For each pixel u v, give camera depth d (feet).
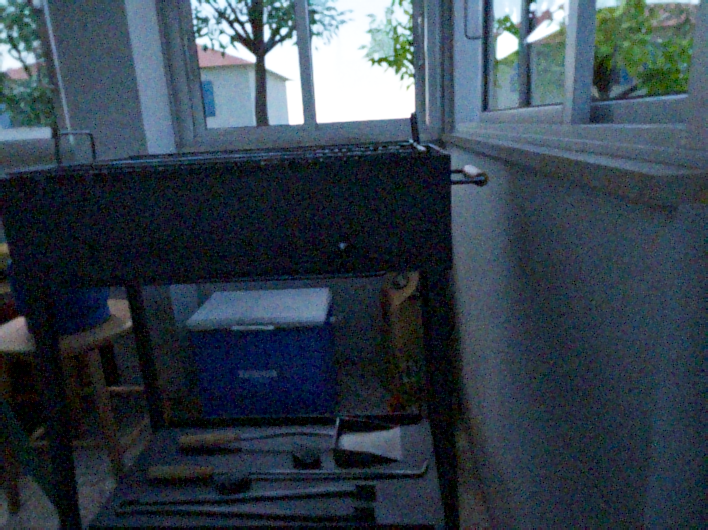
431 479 3.015
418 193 2.191
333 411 5.069
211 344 4.739
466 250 4.209
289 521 2.757
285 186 2.214
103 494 4.117
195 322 4.710
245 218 2.261
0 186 2.284
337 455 3.210
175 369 5.470
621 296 1.415
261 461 3.268
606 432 1.552
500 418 3.112
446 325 2.351
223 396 4.874
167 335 5.369
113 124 4.820
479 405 3.868
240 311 4.864
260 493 2.937
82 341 3.660
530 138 2.523
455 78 5.071
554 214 1.955
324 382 4.842
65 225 2.315
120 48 4.637
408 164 2.161
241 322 4.674
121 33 4.602
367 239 2.234
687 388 1.234
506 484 3.015
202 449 3.427
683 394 1.239
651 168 1.236
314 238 2.256
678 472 1.296
